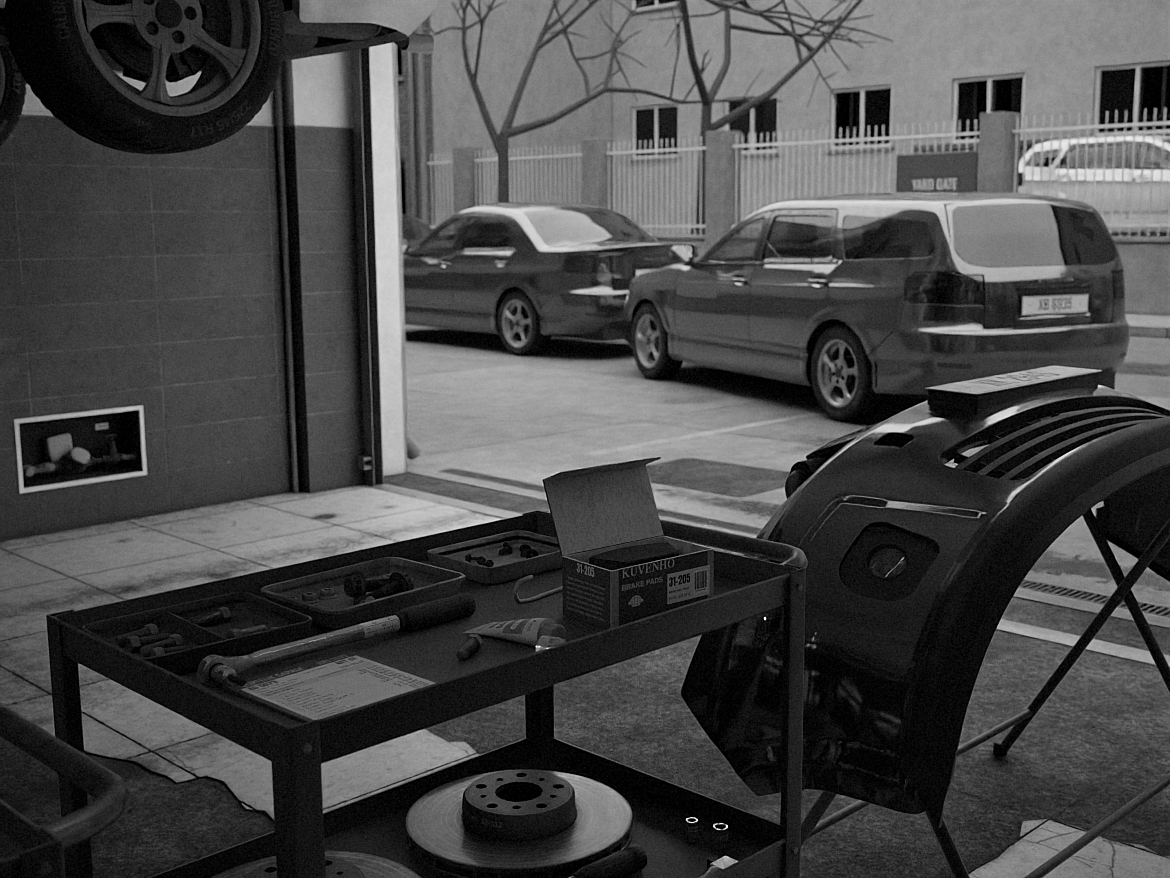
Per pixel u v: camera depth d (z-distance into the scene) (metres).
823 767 2.109
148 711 3.688
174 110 3.121
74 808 1.576
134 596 4.822
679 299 10.535
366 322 6.655
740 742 2.196
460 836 1.792
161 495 6.166
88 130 3.089
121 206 5.884
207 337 6.244
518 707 3.708
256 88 3.257
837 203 8.913
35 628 4.450
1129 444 2.378
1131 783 3.179
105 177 5.819
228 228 6.260
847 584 2.177
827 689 2.123
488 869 1.706
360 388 6.761
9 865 0.990
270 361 6.494
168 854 2.862
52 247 5.690
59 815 3.054
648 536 1.735
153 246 6.009
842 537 2.212
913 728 2.019
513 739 3.480
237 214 6.285
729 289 9.860
